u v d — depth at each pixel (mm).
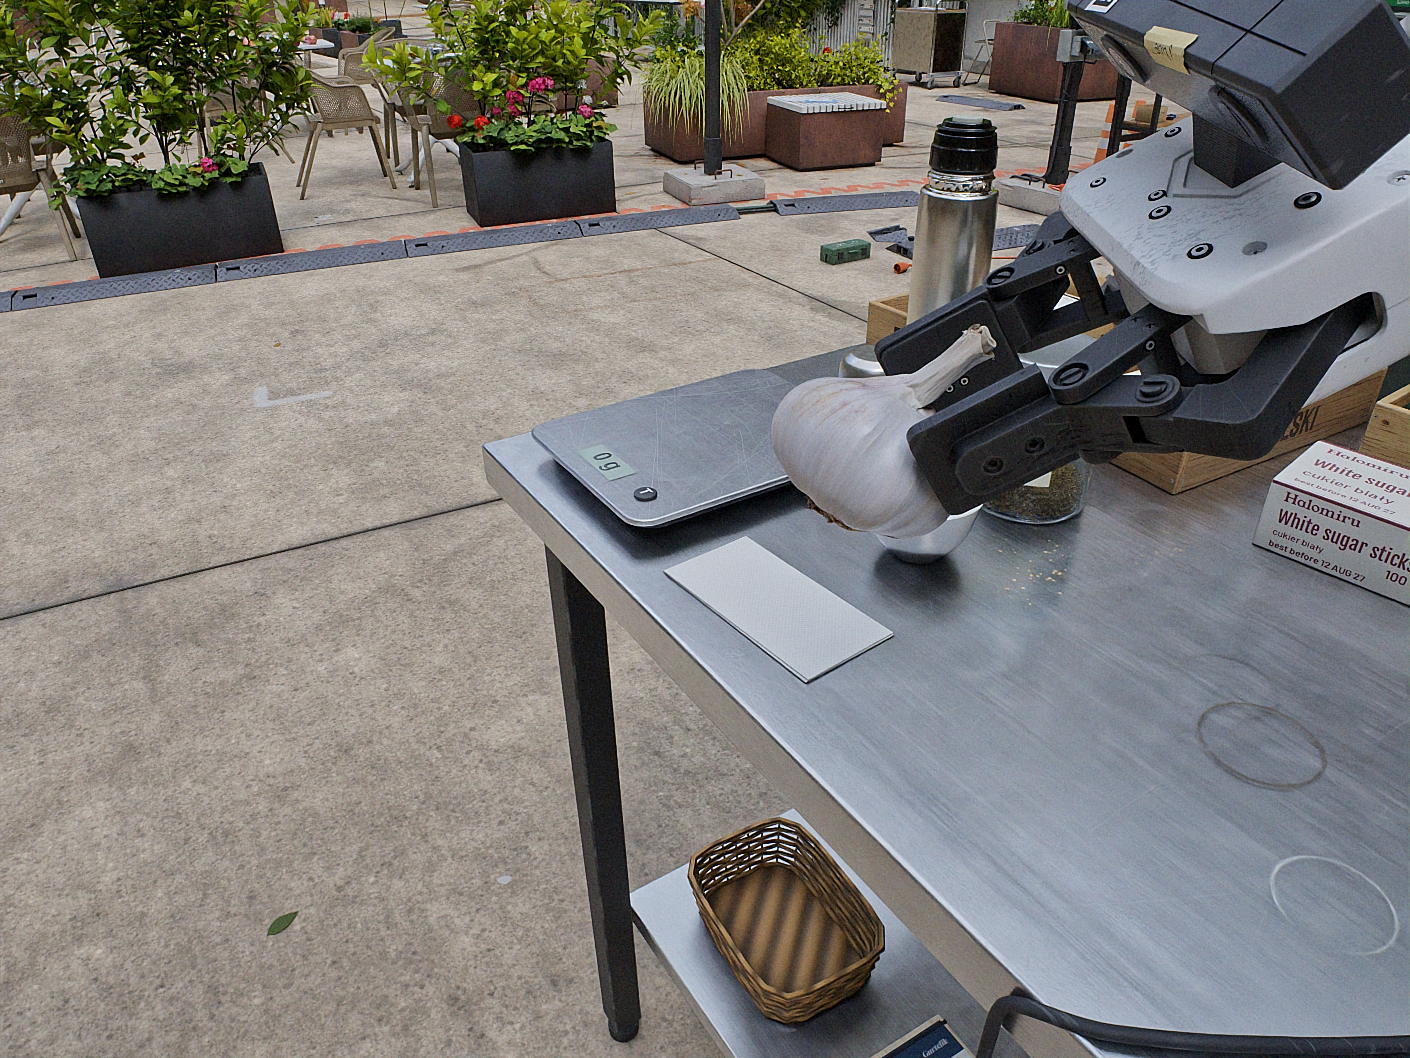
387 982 1368
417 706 1882
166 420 3078
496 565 2310
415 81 4908
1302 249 212
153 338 3767
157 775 1724
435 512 2532
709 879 1179
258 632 2094
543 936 1434
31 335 3851
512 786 1698
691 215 5147
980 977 422
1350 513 626
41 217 5785
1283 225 218
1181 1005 386
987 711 542
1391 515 613
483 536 2425
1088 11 262
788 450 288
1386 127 182
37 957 1396
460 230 5112
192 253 4644
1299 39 180
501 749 1777
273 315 3967
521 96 5017
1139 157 277
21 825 1619
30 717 1859
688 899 1185
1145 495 750
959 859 454
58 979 1365
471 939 1430
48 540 2444
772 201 5360
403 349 3581
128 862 1553
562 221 5043
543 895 1498
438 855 1567
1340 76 176
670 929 1148
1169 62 221
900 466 272
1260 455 216
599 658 940
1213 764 502
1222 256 222
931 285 816
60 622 2133
